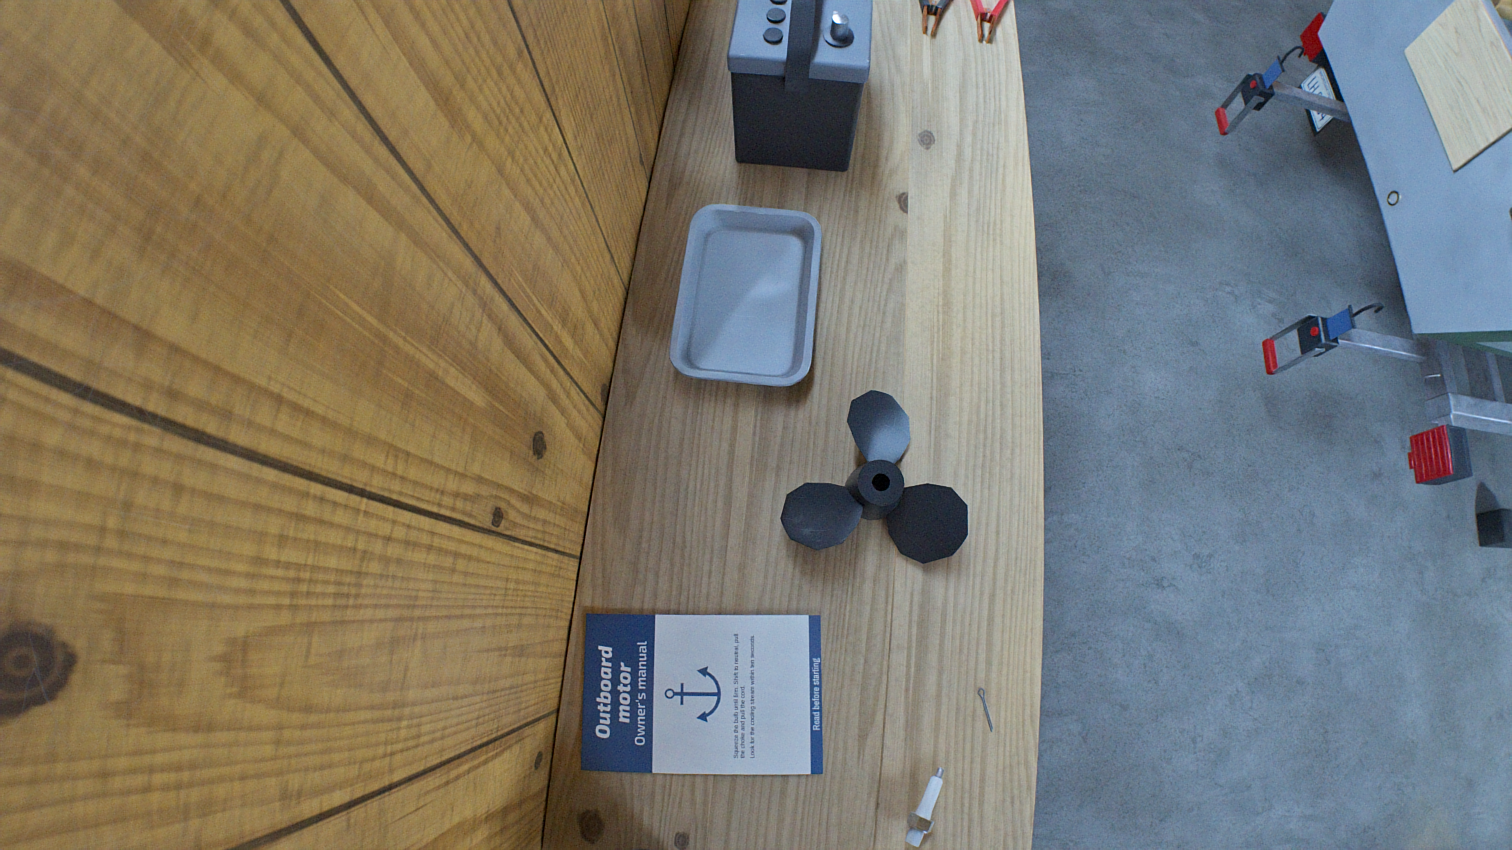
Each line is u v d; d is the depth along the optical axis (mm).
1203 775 1289
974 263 674
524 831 475
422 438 301
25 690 105
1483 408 1108
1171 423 1523
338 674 242
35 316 108
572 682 557
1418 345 1189
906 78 747
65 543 120
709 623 569
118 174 125
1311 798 1261
